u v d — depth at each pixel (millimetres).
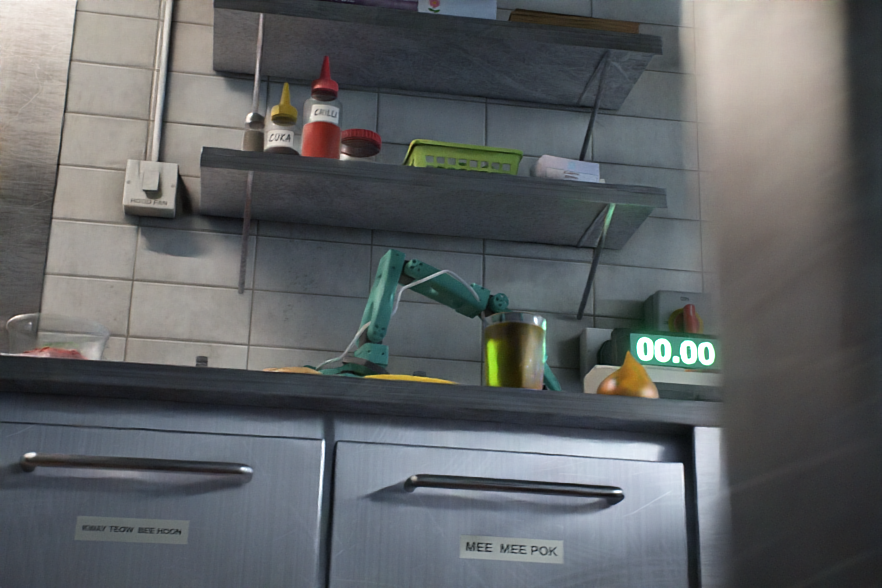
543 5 2683
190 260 2409
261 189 2321
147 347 2348
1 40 2485
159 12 2554
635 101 2645
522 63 2468
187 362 2350
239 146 2492
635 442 1733
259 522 1586
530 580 1611
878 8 119
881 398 108
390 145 2538
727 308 137
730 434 134
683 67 2685
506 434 1710
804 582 116
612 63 2460
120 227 2409
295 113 2426
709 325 142
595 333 2430
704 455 1693
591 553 1633
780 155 127
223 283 2404
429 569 1598
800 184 122
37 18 2509
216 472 1554
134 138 2467
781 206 126
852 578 107
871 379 109
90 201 2417
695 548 1700
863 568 106
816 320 117
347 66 2497
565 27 2367
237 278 2411
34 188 2405
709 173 146
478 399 1664
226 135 2495
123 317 2359
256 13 2335
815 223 119
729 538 132
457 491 1632
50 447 1579
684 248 2560
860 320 110
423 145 2313
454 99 2589
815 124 120
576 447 1719
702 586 1641
